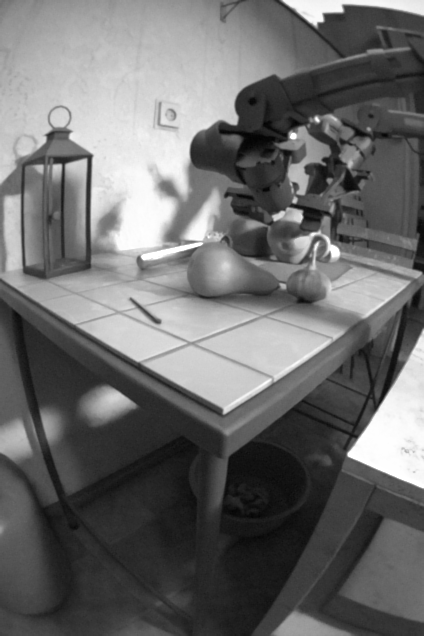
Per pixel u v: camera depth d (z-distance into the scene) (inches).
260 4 29.96
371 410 58.09
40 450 30.38
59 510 33.72
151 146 29.63
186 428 8.48
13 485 18.89
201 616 16.19
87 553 29.77
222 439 7.67
